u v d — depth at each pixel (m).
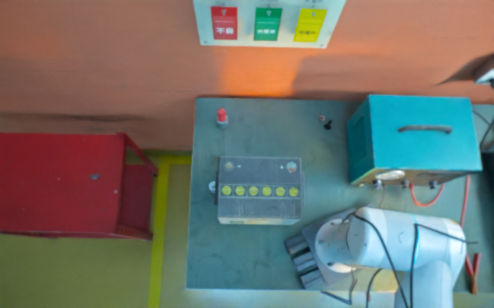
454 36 0.904
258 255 1.114
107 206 1.344
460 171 0.969
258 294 1.838
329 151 1.208
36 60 1.049
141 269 1.859
